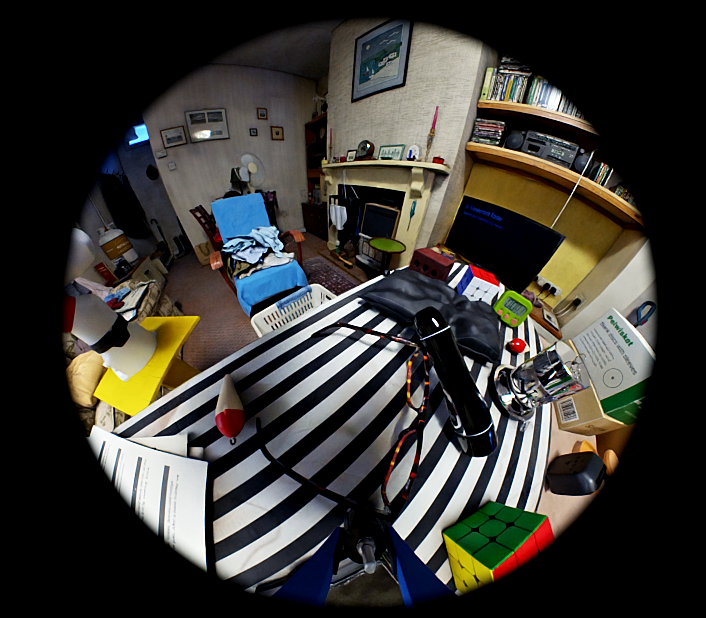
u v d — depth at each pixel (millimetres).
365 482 82
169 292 1240
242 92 703
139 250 1122
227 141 1050
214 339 931
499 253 742
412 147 724
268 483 72
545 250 492
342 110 848
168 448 60
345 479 83
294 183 2048
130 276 514
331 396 128
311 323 187
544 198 555
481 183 831
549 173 399
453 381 97
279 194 2017
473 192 915
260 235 895
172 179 888
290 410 115
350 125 911
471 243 903
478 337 147
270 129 1257
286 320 1108
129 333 186
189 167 951
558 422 132
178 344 286
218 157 1114
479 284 215
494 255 776
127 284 494
